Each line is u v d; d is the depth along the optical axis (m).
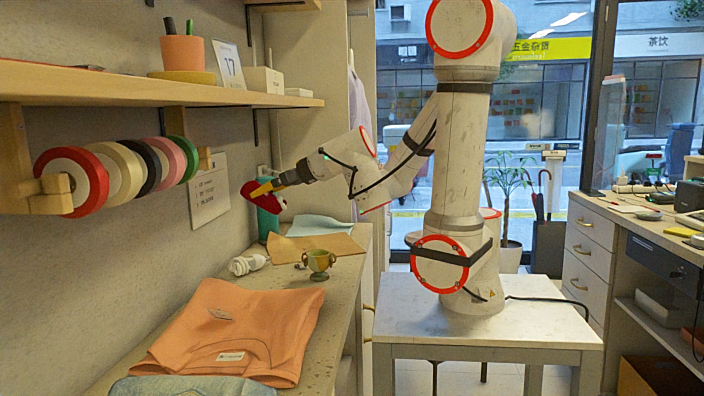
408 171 0.999
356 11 1.790
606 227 1.784
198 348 0.759
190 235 1.011
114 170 0.534
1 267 0.536
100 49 0.711
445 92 0.757
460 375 2.177
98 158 0.533
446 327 0.881
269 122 1.607
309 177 0.988
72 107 0.651
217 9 1.159
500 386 2.084
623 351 1.810
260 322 0.833
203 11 1.078
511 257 3.283
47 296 0.605
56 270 0.621
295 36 1.526
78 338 0.663
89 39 0.687
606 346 1.825
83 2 0.674
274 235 1.390
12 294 0.551
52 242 0.614
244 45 1.355
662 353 1.794
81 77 0.374
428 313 0.943
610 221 1.749
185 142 0.693
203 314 0.840
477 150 0.766
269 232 1.377
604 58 3.276
